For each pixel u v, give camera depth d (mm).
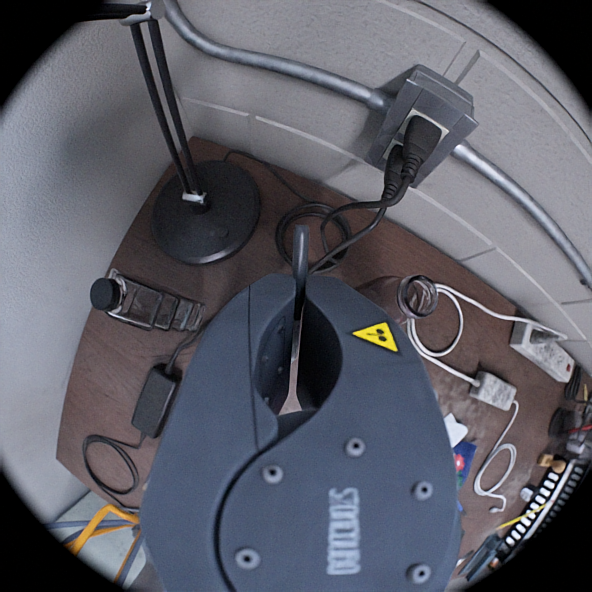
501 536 286
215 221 319
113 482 275
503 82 101
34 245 186
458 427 310
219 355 60
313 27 136
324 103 225
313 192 354
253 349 63
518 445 322
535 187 164
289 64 171
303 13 124
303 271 106
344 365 59
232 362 58
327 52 159
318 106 233
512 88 100
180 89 271
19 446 187
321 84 180
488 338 344
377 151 205
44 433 255
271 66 176
